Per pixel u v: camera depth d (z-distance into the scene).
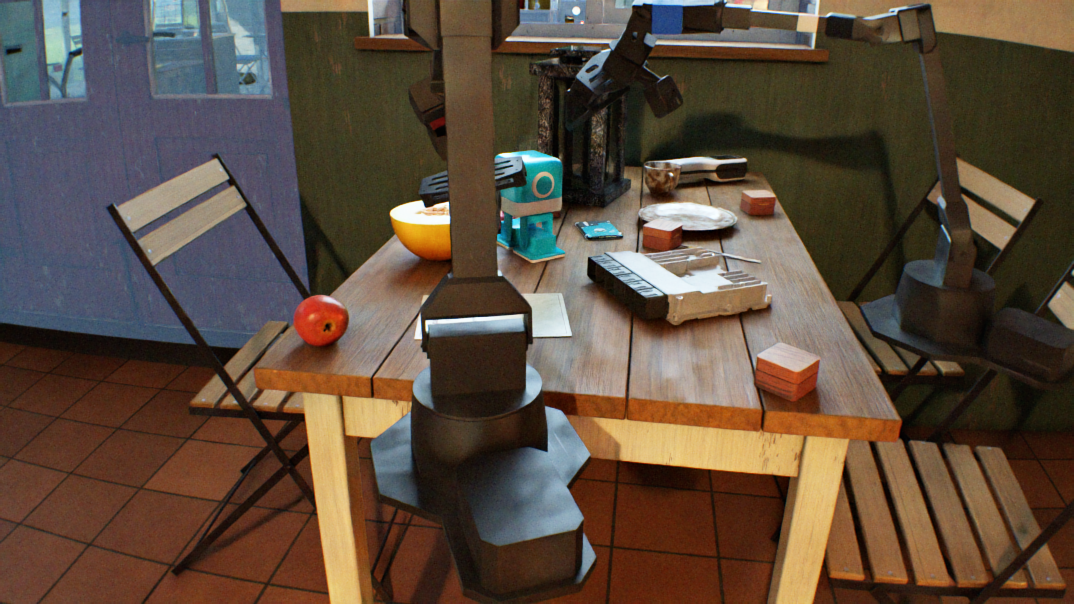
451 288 0.660
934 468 1.229
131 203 1.295
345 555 1.049
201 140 2.460
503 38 0.643
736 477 1.948
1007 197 1.496
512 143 2.037
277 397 1.419
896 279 2.030
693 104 1.935
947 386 2.122
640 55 1.028
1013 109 1.820
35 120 2.503
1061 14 1.708
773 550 1.692
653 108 1.053
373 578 1.505
